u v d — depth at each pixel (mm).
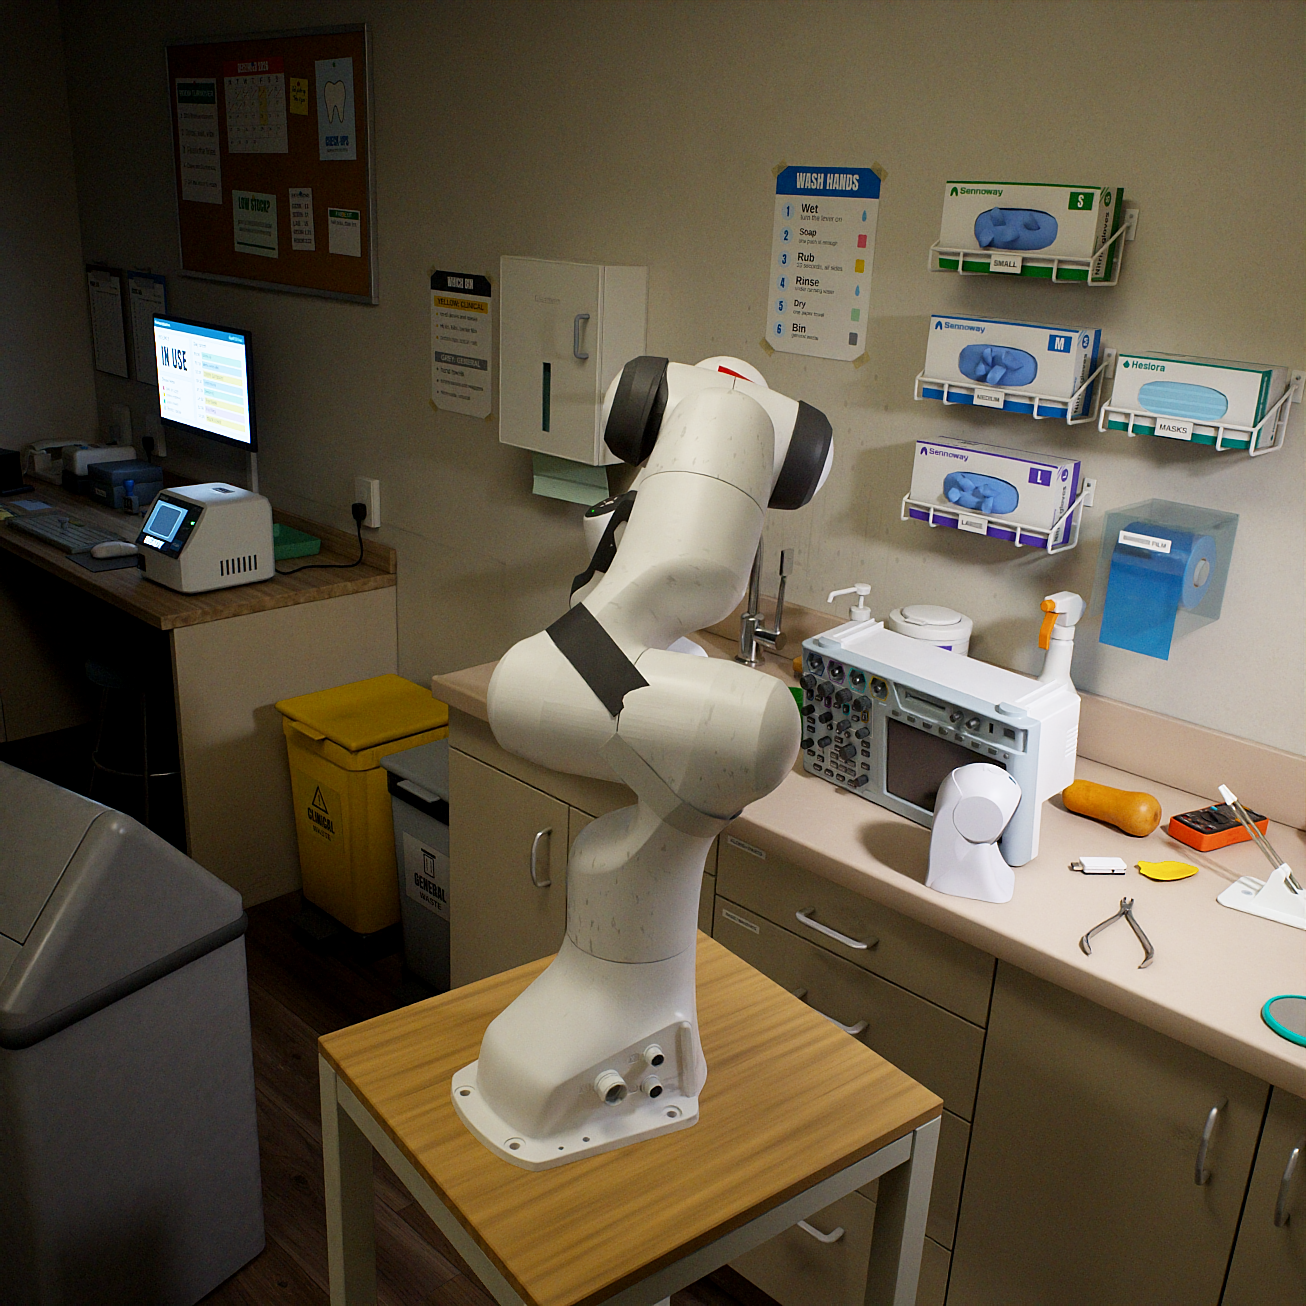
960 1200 1663
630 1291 946
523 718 1020
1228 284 1722
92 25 3671
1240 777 1828
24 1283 1798
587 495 2580
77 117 3847
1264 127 1652
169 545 2913
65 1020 1683
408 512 3110
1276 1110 1340
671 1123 1077
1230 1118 1377
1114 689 1954
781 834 1702
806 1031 1222
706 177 2283
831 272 2143
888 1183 1163
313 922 2959
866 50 2016
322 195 3058
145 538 2974
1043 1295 1598
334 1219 1223
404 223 2891
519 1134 1051
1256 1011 1364
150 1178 1875
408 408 3023
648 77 2326
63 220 3945
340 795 2807
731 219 2264
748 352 2300
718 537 1050
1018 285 1925
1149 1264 1484
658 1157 1050
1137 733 1921
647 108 2342
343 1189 1202
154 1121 1858
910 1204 1154
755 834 1733
